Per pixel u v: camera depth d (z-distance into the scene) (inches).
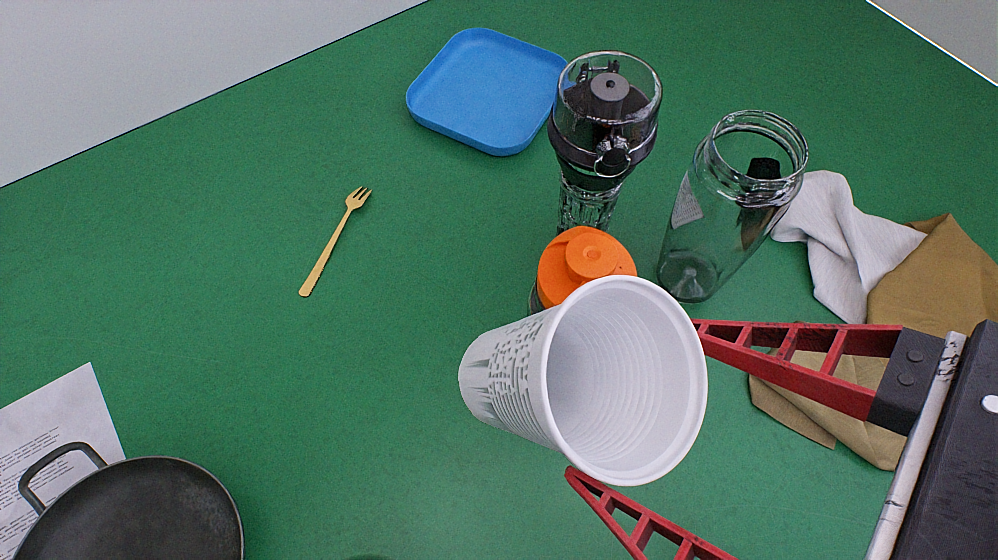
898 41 31.69
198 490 20.01
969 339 7.58
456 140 28.73
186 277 25.24
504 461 21.41
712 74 30.67
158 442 21.89
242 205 27.01
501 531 20.29
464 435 21.88
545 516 20.51
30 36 23.89
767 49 31.52
